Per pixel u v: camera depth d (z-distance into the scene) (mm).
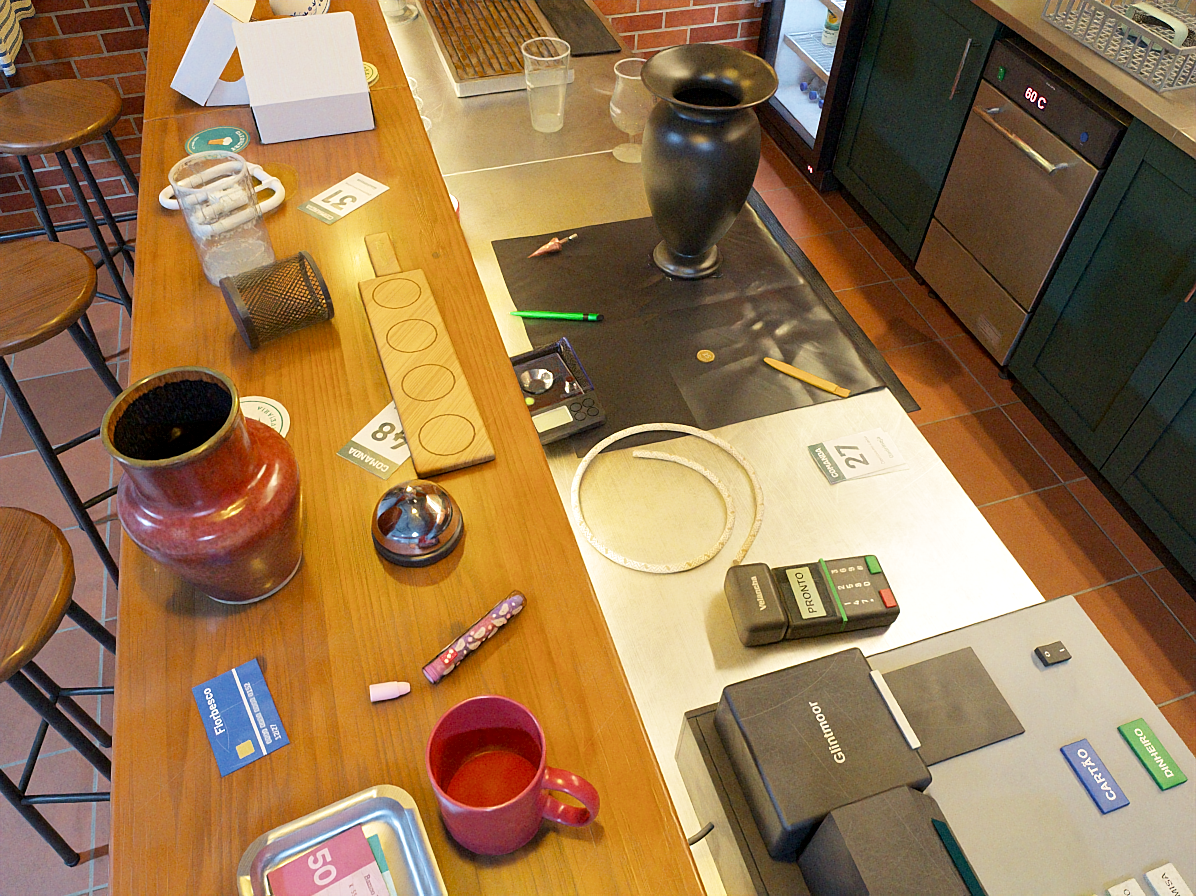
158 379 663
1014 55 2146
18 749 1760
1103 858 664
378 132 1289
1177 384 1911
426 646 736
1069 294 2157
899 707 739
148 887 606
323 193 1177
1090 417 2190
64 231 2710
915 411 2459
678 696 893
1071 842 671
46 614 1126
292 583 774
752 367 1218
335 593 768
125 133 2814
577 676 721
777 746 682
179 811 641
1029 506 2243
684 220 1240
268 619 749
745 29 3227
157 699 698
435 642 739
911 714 735
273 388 933
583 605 766
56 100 2023
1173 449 1968
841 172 3028
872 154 2841
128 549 793
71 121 1957
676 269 1338
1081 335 2159
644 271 1356
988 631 794
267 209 1132
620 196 1494
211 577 689
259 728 684
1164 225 1863
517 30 1911
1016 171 2229
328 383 940
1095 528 2200
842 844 592
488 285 1326
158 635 736
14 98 2024
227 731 681
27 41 2532
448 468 854
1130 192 1927
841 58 2761
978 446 2377
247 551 676
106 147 2827
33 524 1220
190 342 978
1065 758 716
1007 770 709
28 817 1459
